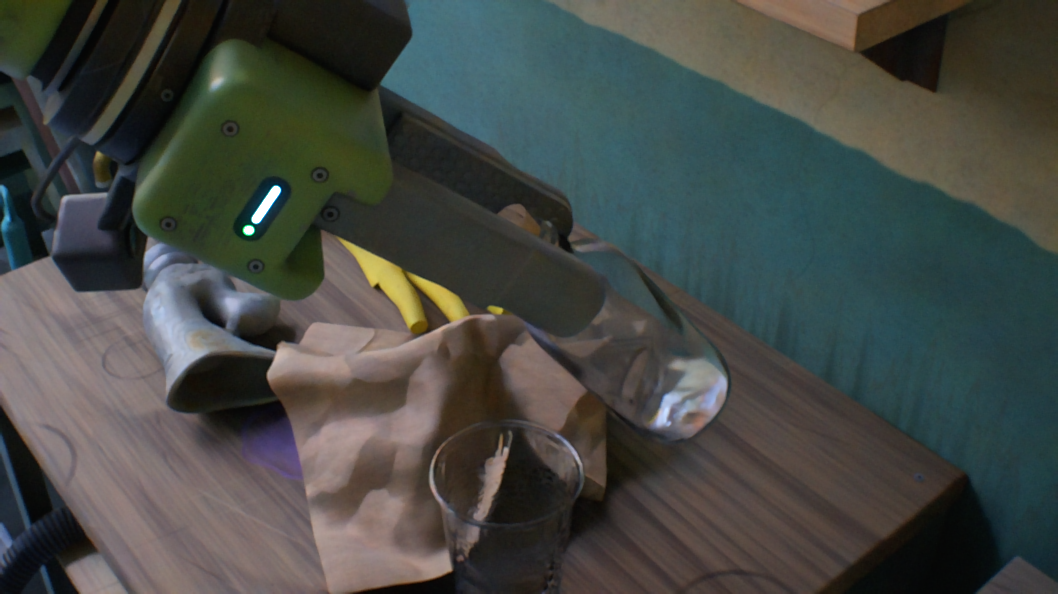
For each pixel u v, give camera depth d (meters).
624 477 0.798
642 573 0.730
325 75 0.334
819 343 0.860
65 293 0.992
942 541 0.820
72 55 0.317
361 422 0.790
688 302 0.948
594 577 0.730
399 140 0.387
